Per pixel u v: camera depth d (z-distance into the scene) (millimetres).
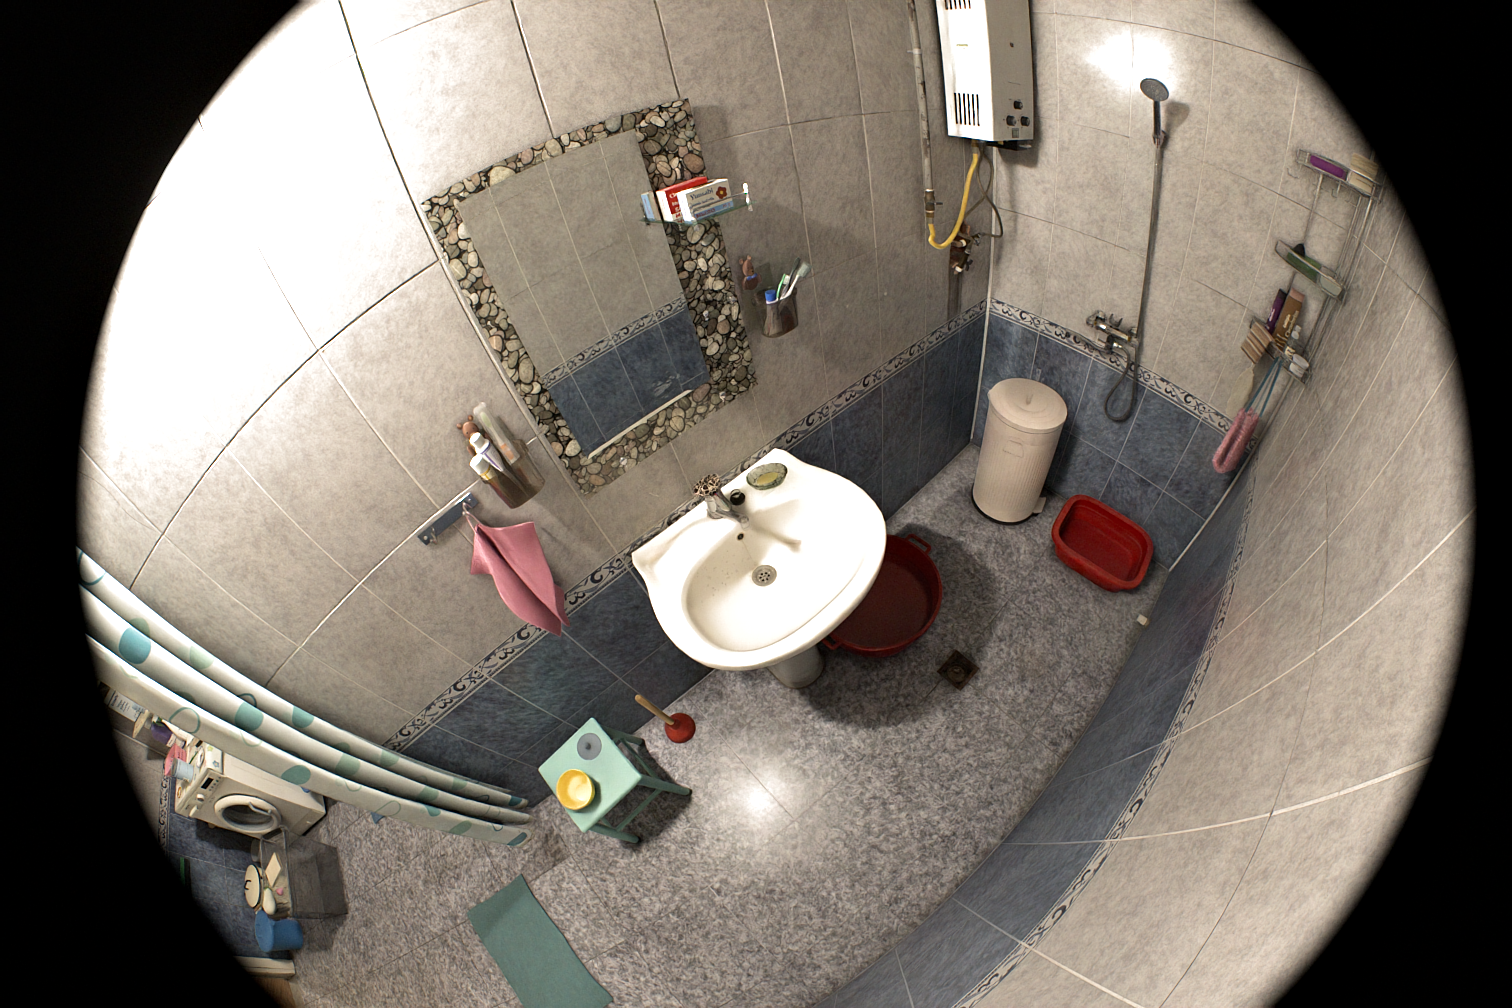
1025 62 813
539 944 1090
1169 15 396
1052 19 662
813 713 1640
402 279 505
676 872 1302
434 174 443
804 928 1124
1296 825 175
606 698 1440
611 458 979
